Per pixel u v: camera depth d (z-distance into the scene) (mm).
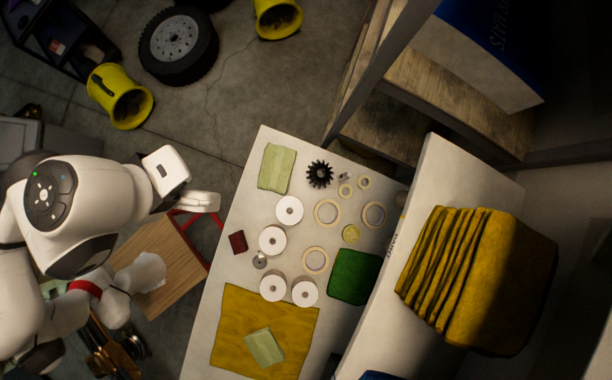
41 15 785
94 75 1184
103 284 595
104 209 190
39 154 195
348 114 577
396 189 838
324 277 835
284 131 1692
